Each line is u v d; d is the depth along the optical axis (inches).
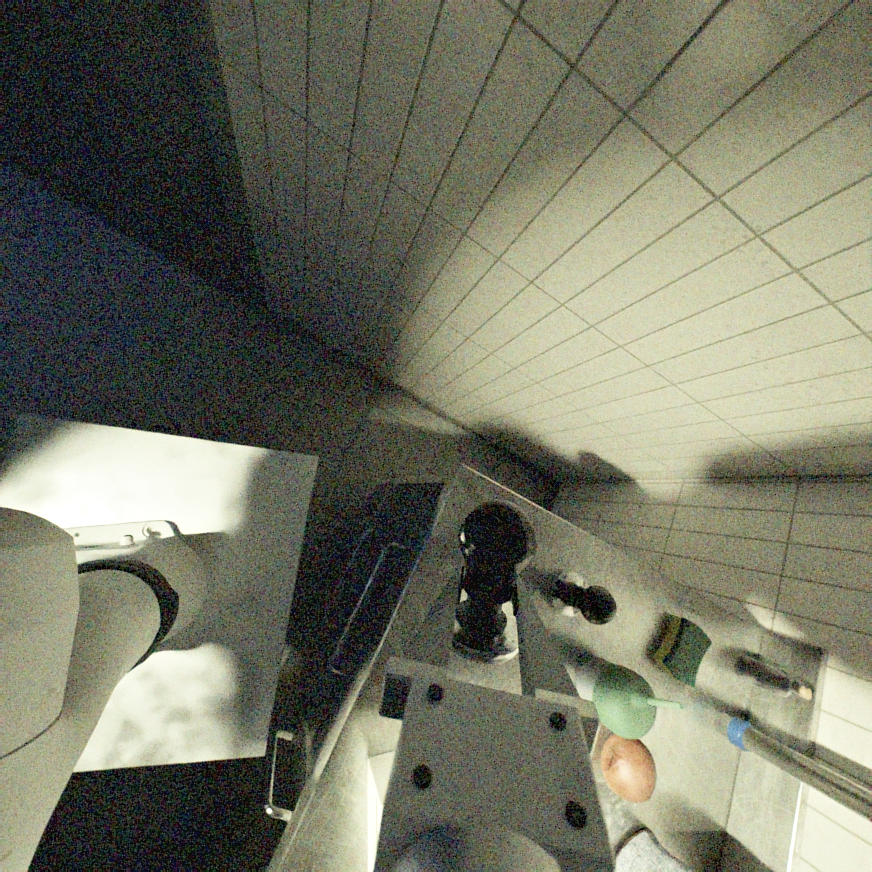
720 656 27.23
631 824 23.17
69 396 44.65
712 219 17.57
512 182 20.13
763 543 32.63
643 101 14.85
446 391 49.76
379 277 33.15
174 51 21.88
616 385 32.42
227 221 35.72
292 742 26.90
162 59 22.71
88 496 20.52
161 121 27.49
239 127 24.77
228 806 33.52
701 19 12.36
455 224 24.29
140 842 41.61
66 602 9.59
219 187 31.56
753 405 27.43
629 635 24.90
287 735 27.43
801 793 23.35
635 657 24.83
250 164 27.42
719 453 35.02
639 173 17.16
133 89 25.87
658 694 25.05
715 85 13.59
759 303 20.26
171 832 42.57
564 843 4.27
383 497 41.57
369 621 25.46
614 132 16.17
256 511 23.09
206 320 50.54
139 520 21.12
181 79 23.43
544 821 4.45
